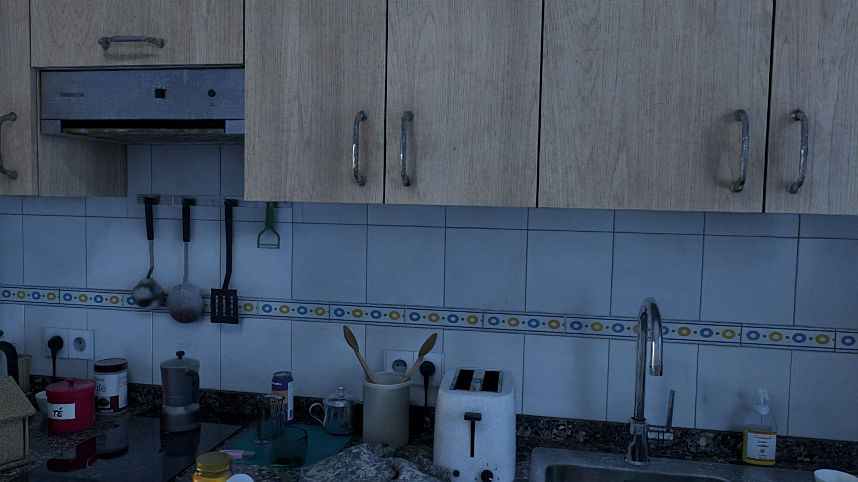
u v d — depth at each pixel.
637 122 1.190
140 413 1.668
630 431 1.415
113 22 1.372
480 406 1.264
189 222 1.701
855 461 1.444
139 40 1.320
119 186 1.718
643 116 1.187
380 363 1.647
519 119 1.229
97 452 1.413
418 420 1.624
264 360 1.705
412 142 1.269
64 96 1.429
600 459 1.444
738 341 1.485
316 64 1.295
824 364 1.456
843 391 1.452
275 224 1.677
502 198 1.243
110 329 1.784
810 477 1.372
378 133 1.280
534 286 1.564
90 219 1.776
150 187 1.736
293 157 1.316
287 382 1.578
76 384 1.577
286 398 1.579
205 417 1.648
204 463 1.131
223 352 1.725
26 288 1.824
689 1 1.162
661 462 1.434
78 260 1.789
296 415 1.684
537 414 1.581
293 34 1.301
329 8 1.284
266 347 1.701
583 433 1.550
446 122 1.254
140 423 1.596
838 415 1.456
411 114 1.261
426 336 1.621
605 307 1.536
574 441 1.555
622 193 1.202
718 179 1.170
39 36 1.406
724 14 1.152
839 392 1.453
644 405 1.416
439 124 1.257
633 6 1.179
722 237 1.479
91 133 1.454
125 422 1.600
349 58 1.282
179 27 1.345
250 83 1.323
